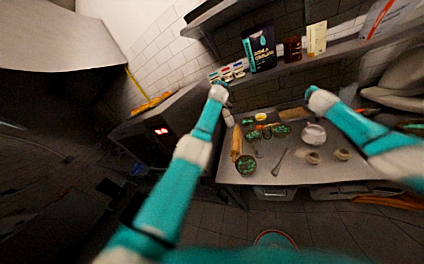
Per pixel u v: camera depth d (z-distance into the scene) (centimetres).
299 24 52.5
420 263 49.5
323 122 60.1
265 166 55.2
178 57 82.7
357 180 31.6
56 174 133.2
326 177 38.0
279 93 82.6
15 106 94.3
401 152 11.9
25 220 104.2
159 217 11.5
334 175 36.9
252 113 98.9
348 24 45.1
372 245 53.7
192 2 57.3
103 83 106.2
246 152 68.5
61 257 111.5
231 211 111.7
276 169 48.5
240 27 61.5
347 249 55.1
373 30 35.8
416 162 10.8
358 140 16.8
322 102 23.1
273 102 88.7
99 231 141.1
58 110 117.7
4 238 97.6
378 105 45.2
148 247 8.5
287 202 96.6
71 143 158.4
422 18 32.0
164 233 10.3
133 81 105.2
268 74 53.6
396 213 58.8
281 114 83.3
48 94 111.0
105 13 67.8
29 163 117.9
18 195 111.8
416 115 38.2
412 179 10.1
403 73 42.2
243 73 64.6
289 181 44.1
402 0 31.7
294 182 42.8
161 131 45.1
